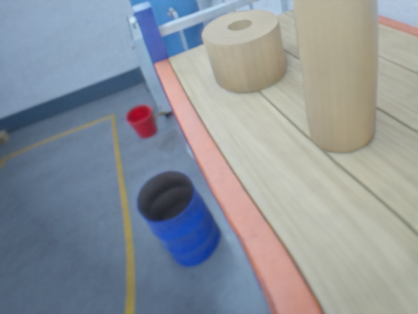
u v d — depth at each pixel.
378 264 0.236
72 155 2.542
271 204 0.327
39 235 1.796
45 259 1.650
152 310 1.330
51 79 3.152
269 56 0.564
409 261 0.234
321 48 0.329
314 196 0.328
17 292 1.538
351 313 0.211
